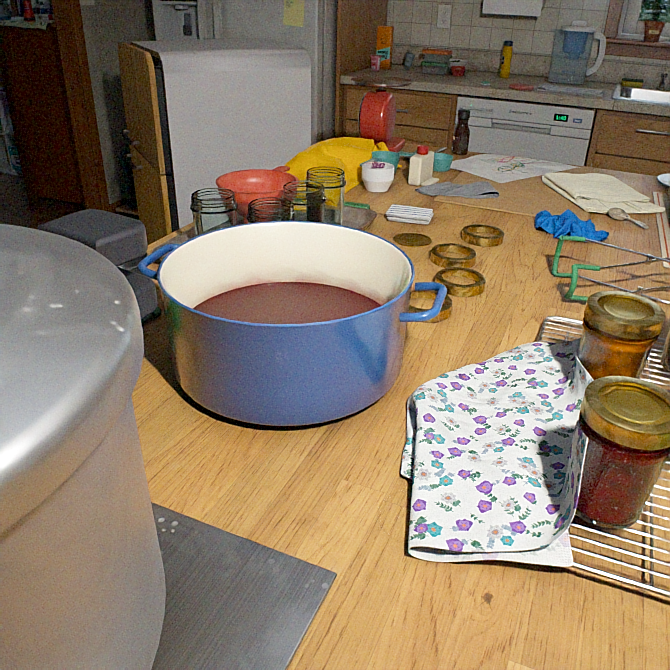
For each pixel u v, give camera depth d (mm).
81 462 238
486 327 789
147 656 349
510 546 455
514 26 3066
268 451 573
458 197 1251
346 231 735
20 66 3483
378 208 1191
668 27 2914
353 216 1119
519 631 415
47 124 3599
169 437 586
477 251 1012
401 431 603
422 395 609
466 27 3159
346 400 589
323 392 571
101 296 301
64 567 257
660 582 451
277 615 419
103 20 3374
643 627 418
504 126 2749
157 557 377
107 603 294
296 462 560
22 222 3690
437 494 503
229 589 436
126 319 291
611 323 560
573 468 460
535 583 450
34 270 303
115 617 304
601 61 2855
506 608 431
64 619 263
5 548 224
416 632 414
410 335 766
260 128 2083
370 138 1574
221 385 574
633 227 1138
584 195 1221
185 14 3007
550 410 605
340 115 3021
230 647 397
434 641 408
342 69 2923
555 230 1080
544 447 556
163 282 600
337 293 759
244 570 451
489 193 1273
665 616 426
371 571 458
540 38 3043
